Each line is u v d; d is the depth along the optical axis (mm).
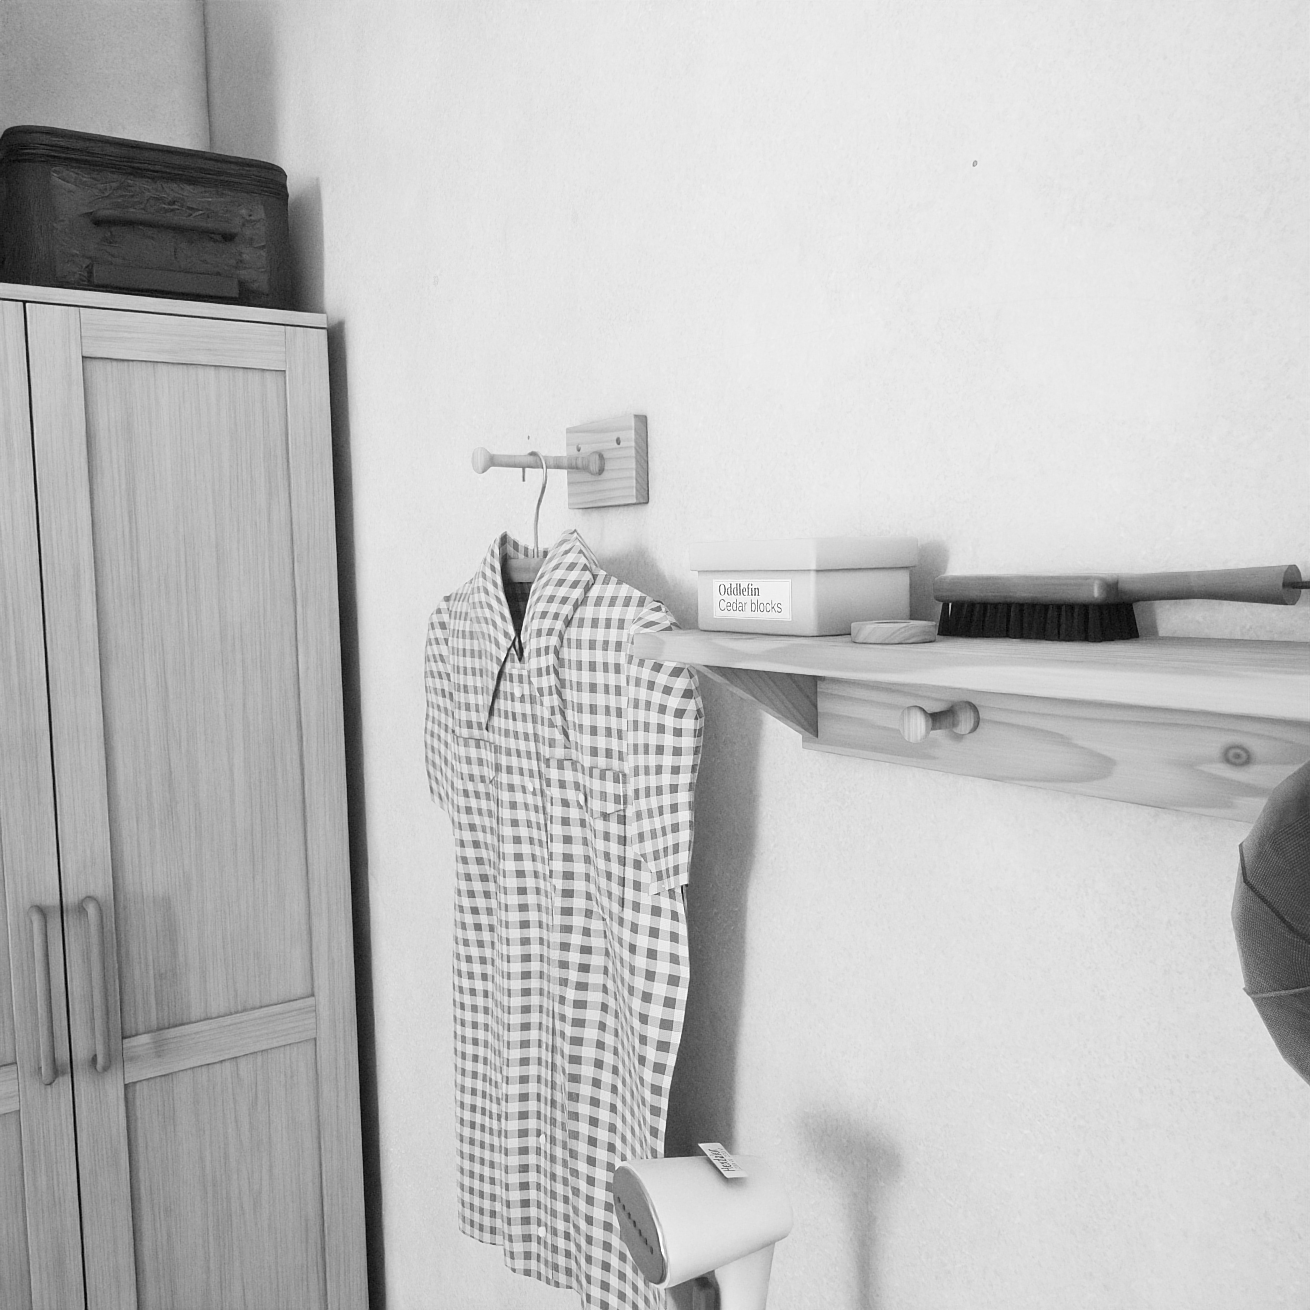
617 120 1131
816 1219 999
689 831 955
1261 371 656
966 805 842
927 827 873
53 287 1523
